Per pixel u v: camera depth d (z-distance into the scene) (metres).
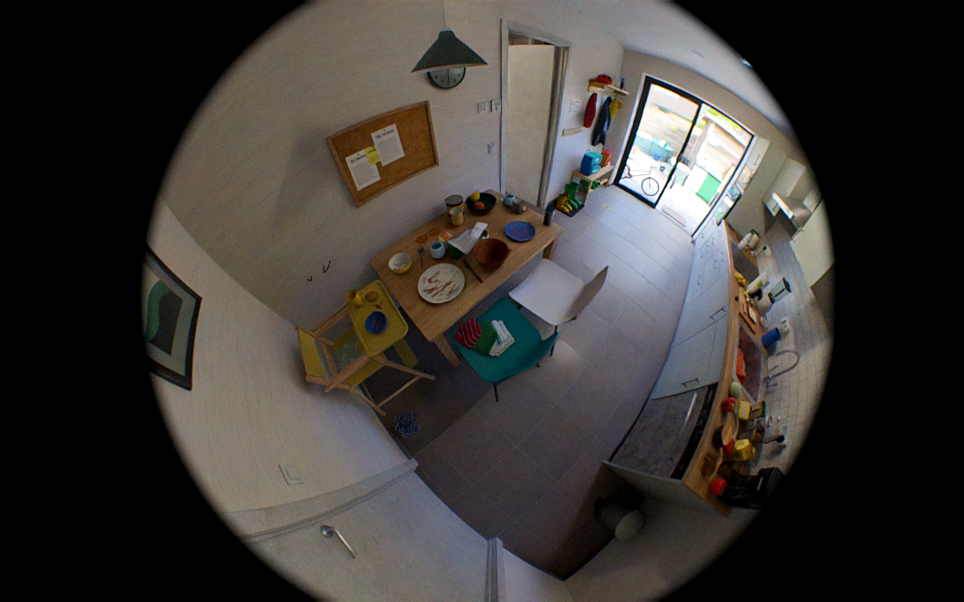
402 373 1.598
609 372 1.551
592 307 1.886
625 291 1.973
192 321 0.219
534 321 1.830
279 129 0.412
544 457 1.237
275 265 0.773
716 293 1.137
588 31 0.807
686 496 0.427
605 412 1.378
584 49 1.002
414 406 1.458
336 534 0.268
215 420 0.179
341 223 0.986
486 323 1.282
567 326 1.794
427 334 0.989
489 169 1.557
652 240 2.422
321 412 0.773
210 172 0.234
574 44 0.916
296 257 0.864
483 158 1.430
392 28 0.370
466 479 1.163
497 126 1.279
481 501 1.065
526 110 1.736
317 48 0.249
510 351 1.244
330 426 0.757
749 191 0.948
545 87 1.385
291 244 0.800
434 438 1.330
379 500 0.640
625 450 1.044
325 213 0.872
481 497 1.084
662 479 0.547
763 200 0.806
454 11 0.412
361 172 0.873
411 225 1.398
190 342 0.187
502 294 1.983
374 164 0.897
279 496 0.220
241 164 0.356
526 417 1.410
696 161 3.037
